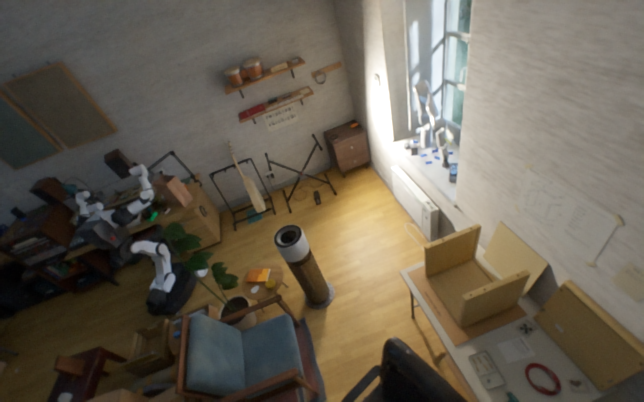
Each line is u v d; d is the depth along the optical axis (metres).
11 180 3.253
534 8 1.053
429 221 2.543
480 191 1.818
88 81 2.868
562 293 1.417
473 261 1.924
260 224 3.866
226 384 1.910
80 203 2.904
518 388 1.437
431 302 1.840
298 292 2.976
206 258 2.279
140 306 3.425
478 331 1.655
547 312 1.525
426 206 2.491
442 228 2.596
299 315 2.794
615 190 1.030
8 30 2.489
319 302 2.769
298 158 4.081
